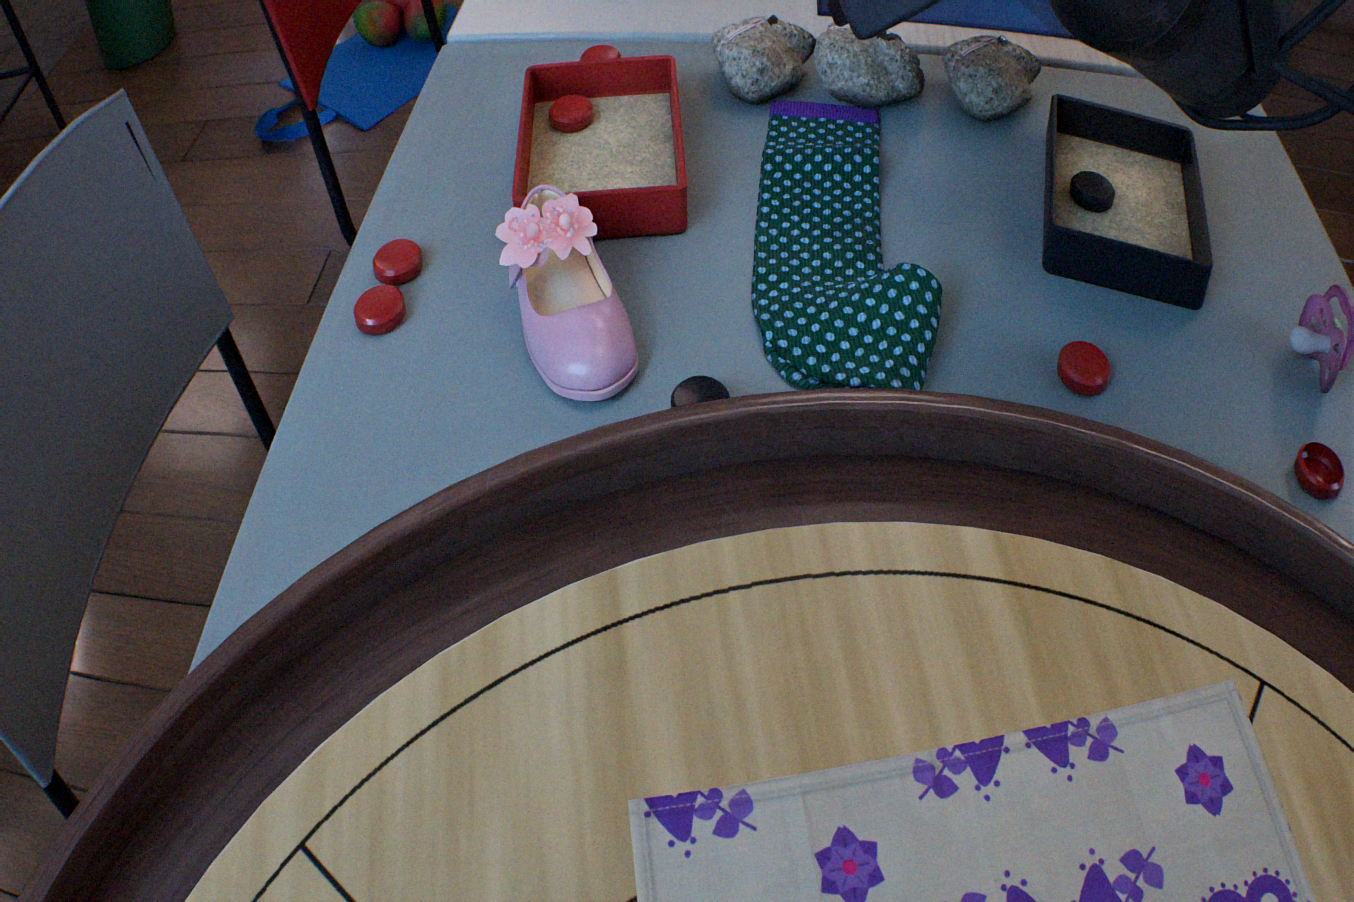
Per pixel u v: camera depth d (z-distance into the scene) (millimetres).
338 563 482
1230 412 581
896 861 404
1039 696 447
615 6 893
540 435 584
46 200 691
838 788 425
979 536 503
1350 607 473
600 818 421
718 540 506
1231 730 428
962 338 623
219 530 1564
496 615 499
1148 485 519
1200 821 403
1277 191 722
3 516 626
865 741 439
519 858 411
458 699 456
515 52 849
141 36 2518
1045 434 527
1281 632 474
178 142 2282
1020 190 715
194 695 439
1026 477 541
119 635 1444
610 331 594
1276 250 677
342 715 466
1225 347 615
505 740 444
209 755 452
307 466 574
